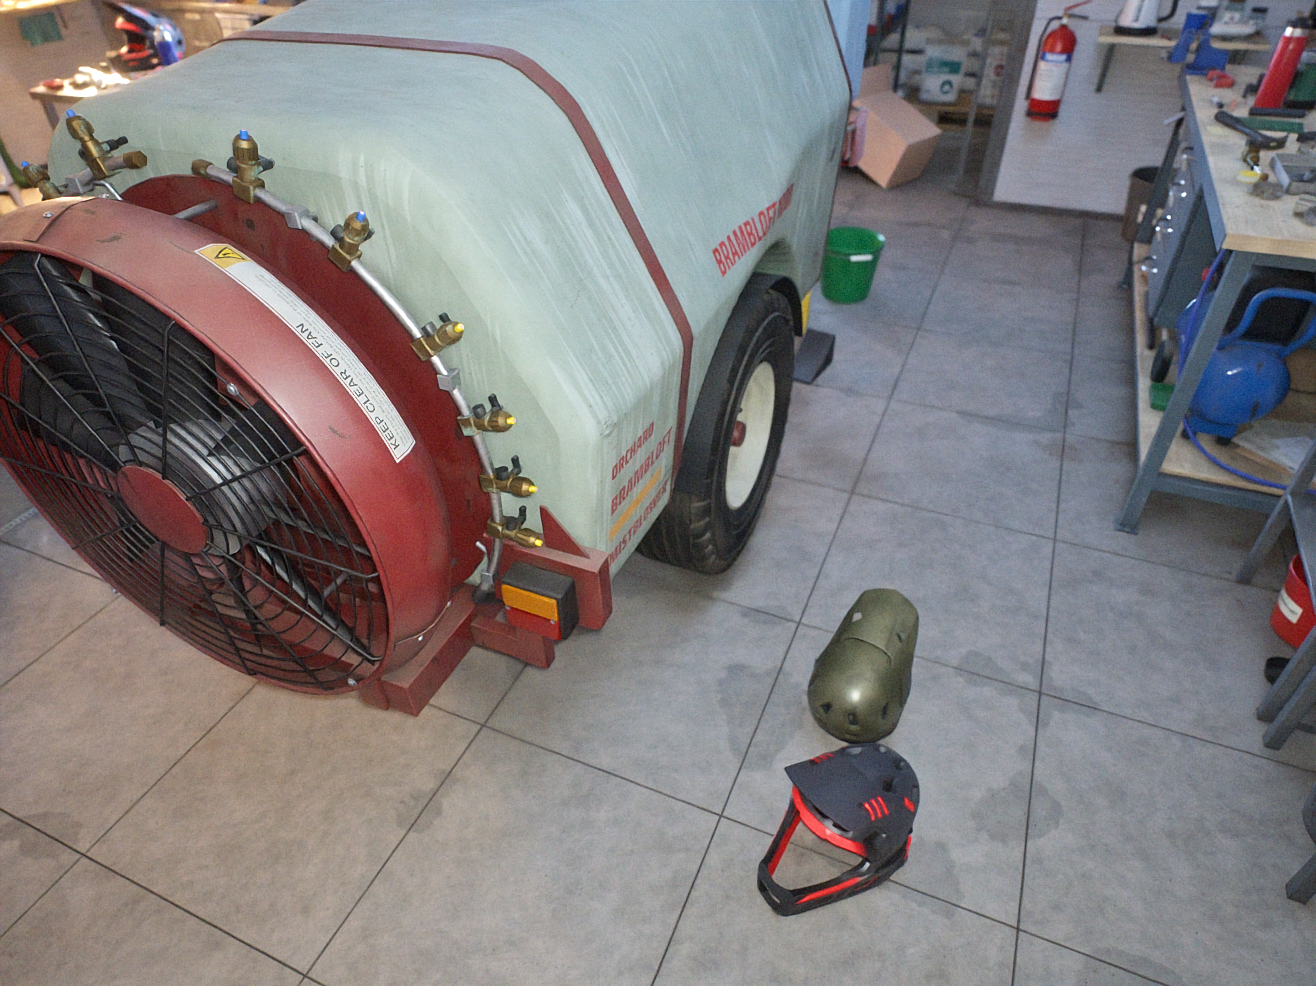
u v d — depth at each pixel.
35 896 1.652
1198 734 1.879
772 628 2.163
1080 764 1.827
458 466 1.380
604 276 1.341
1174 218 2.745
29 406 1.437
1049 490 2.586
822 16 2.140
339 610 1.257
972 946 1.534
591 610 1.426
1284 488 2.201
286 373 1.035
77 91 3.752
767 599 2.246
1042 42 4.016
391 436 1.118
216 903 1.632
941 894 1.611
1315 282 2.068
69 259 1.014
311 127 1.148
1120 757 1.838
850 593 2.256
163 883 1.666
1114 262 3.929
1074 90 4.078
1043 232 4.243
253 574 1.294
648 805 1.775
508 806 1.781
